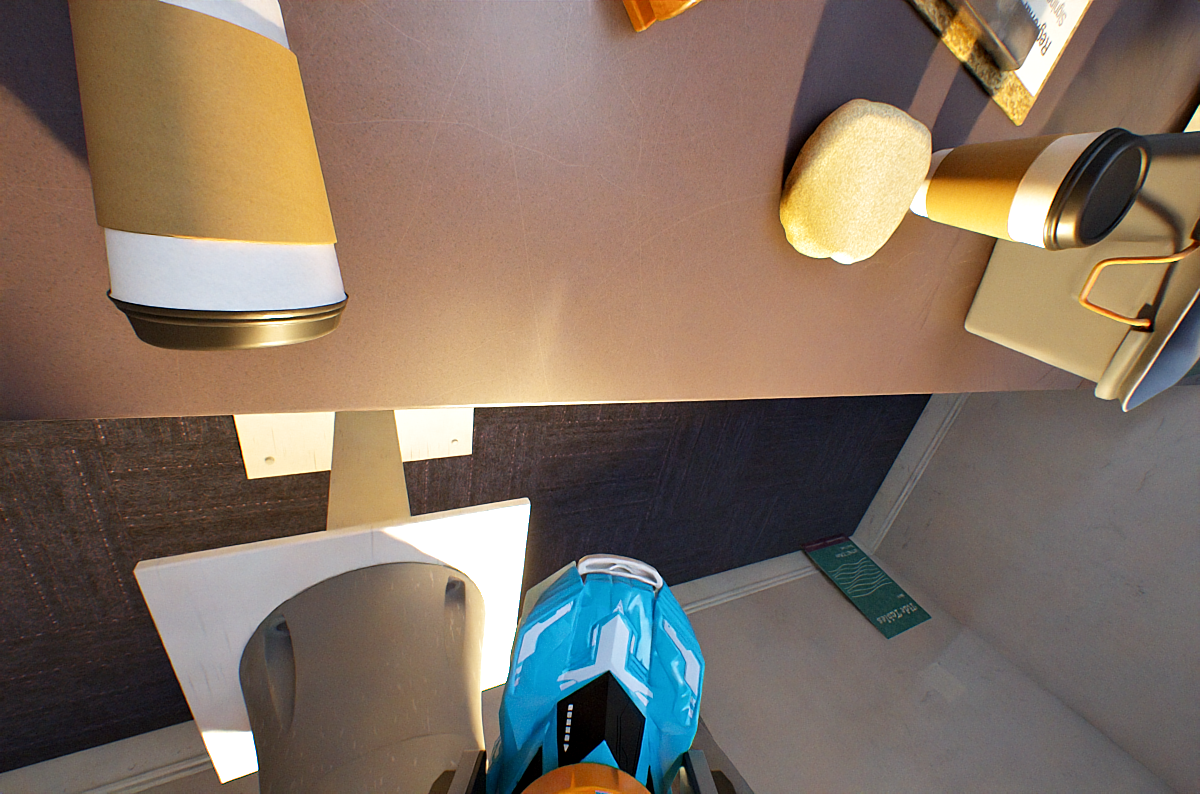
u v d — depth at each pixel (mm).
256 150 129
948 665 2106
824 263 330
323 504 1197
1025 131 362
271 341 146
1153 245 320
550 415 1389
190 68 116
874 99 282
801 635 2095
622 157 229
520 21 185
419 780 327
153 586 363
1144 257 304
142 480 985
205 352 190
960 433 2364
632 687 143
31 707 1108
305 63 163
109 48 112
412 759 338
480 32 181
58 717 1150
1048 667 2085
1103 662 1928
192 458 1008
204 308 132
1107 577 1910
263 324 141
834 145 253
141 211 122
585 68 204
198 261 128
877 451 2487
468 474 1357
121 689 1189
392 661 390
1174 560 1750
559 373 273
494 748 157
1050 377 642
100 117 117
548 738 135
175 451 987
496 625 574
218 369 195
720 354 327
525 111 201
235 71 122
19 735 1127
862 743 1687
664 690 144
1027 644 2149
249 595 404
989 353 520
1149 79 404
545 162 215
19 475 888
